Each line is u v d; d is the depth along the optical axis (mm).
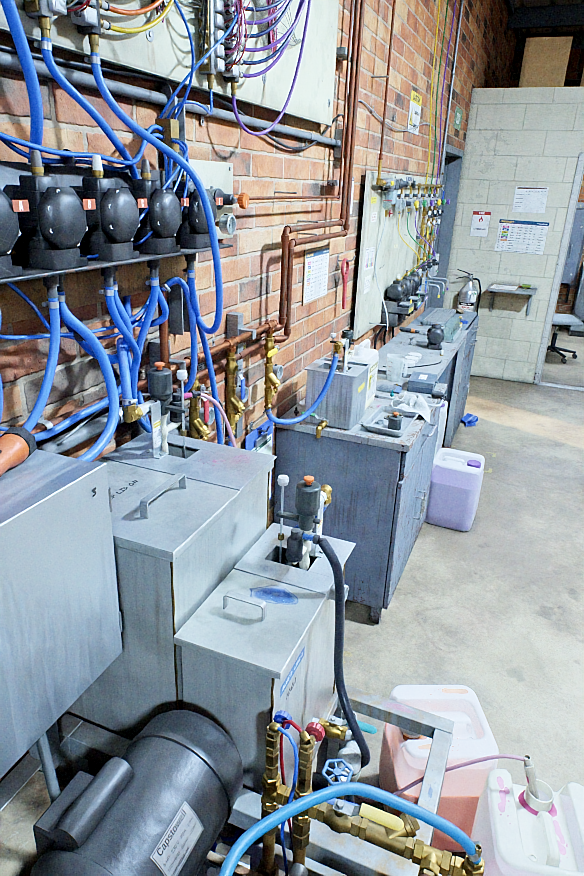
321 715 1458
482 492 3827
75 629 911
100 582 947
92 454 1123
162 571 1058
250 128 1847
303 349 2620
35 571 808
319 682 1376
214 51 1459
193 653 1099
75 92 1073
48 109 1134
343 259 2797
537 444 4592
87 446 1409
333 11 2153
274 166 2044
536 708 2247
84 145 1233
